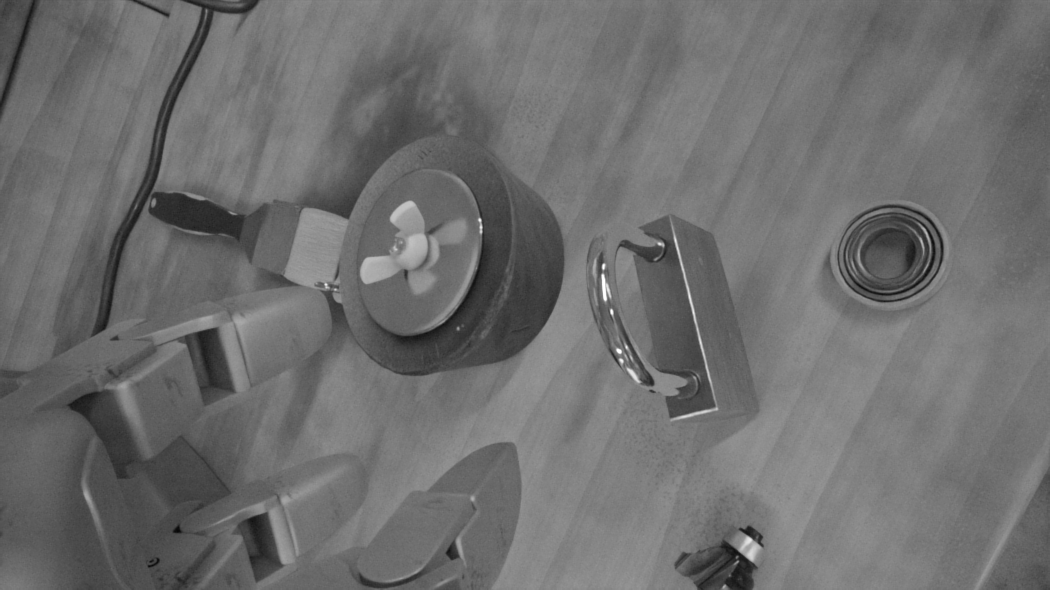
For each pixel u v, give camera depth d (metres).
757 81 0.253
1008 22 0.211
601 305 0.189
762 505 0.231
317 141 0.394
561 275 0.285
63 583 0.114
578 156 0.292
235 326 0.201
